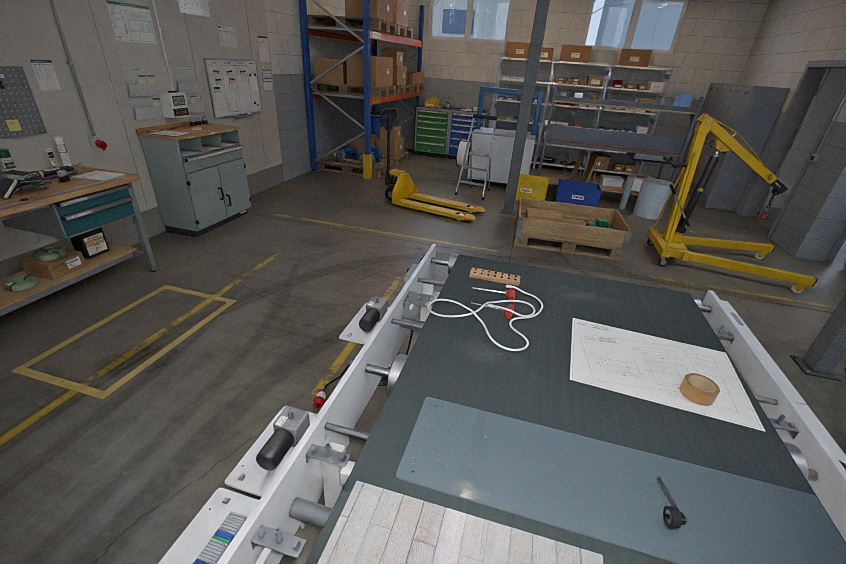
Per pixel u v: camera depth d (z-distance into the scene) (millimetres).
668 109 5531
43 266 2929
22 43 2872
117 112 3608
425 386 1326
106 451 1978
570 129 5982
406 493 994
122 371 2462
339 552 865
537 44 4594
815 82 5290
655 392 1371
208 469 1930
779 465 1139
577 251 4518
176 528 1685
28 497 1757
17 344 2613
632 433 1208
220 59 4598
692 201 4242
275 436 1309
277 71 5630
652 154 5834
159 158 3888
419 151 8648
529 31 7605
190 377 2455
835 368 2954
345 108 7772
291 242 4287
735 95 6155
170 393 2333
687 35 7022
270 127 5707
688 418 1276
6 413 2136
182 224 4195
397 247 4350
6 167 2830
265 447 1272
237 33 4797
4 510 1702
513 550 892
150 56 3809
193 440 2066
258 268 3732
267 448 1267
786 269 4509
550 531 935
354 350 2782
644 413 1283
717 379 1452
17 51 2853
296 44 5933
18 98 2908
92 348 2627
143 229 3364
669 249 4248
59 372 2421
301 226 4699
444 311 1733
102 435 2056
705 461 1135
